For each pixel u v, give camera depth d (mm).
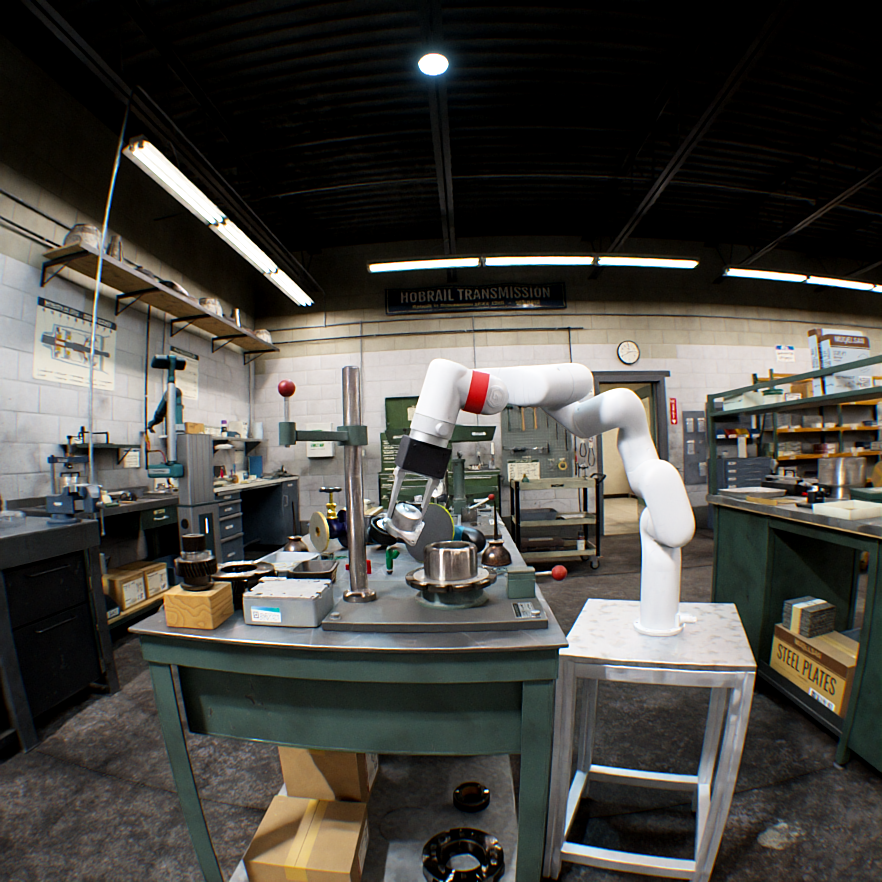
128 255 3550
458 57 2865
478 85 3228
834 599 1741
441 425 802
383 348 6246
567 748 956
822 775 1117
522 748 646
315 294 6312
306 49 2712
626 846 1054
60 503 1827
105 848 960
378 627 703
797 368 5852
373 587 903
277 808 911
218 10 2175
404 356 6228
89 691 1915
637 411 1004
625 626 1089
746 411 1900
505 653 642
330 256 6304
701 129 2713
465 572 779
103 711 1755
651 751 1510
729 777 783
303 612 720
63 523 1801
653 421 6212
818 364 1398
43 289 2614
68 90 2448
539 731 644
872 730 1015
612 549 5157
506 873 811
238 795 1336
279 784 1423
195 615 693
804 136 3239
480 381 825
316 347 6307
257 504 5718
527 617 699
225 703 714
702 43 2449
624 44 2605
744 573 1953
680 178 4386
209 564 724
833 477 1724
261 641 656
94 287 3156
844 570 1738
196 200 3176
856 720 1099
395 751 695
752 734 1470
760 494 1959
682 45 2544
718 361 5944
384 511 2270
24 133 2167
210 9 2169
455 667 647
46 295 2650
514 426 6108
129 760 1433
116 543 3428
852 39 1984
